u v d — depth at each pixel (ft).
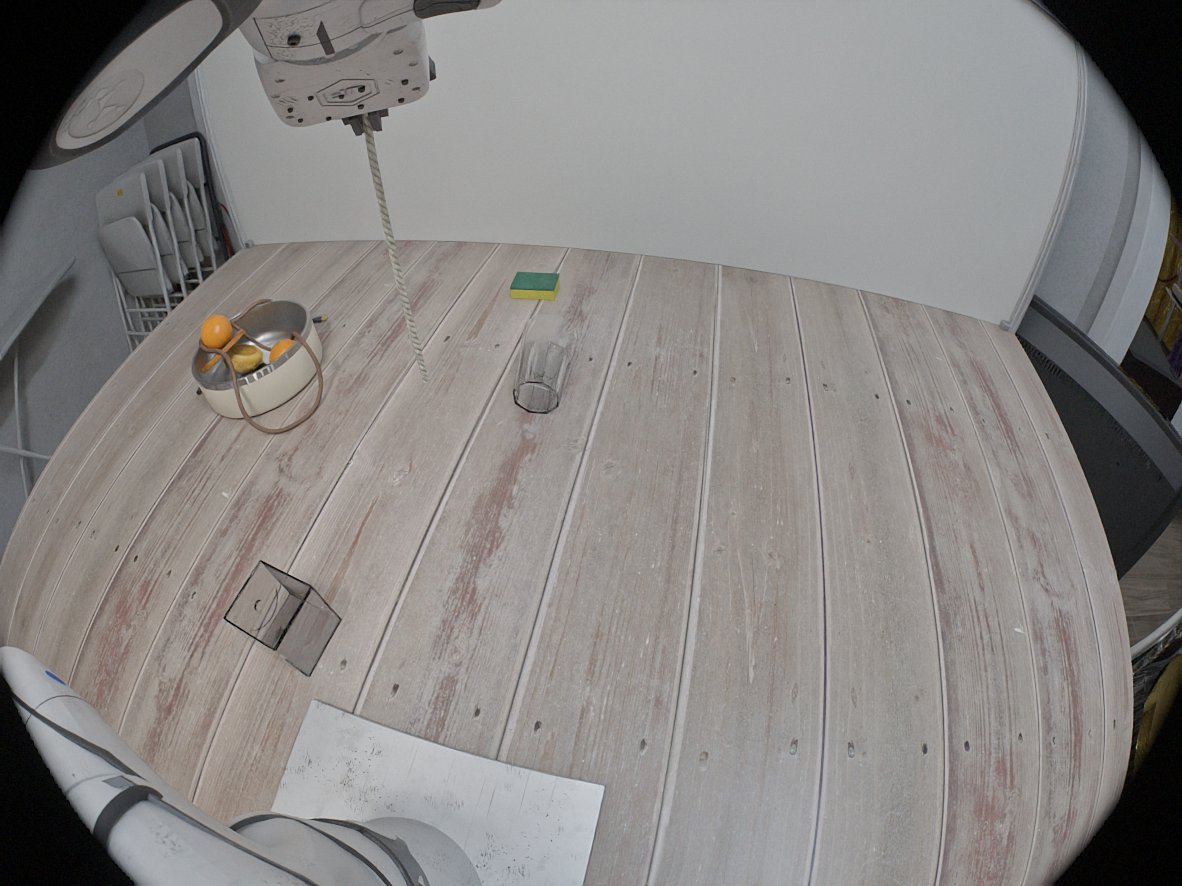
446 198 3.296
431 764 1.338
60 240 3.867
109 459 2.176
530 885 1.109
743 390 2.478
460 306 2.964
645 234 3.252
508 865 1.147
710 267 3.273
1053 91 1.676
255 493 2.054
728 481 2.113
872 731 1.414
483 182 3.169
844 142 2.497
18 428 3.434
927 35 1.839
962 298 2.975
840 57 2.131
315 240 3.709
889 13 1.828
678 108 2.596
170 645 1.542
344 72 0.719
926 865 1.063
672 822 1.275
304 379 2.469
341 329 2.852
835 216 2.852
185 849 0.264
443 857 1.056
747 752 1.409
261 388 2.270
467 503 2.040
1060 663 1.451
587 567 1.857
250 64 2.555
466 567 1.851
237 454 2.206
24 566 1.627
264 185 3.358
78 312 4.620
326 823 0.788
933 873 1.035
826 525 1.962
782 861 1.165
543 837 1.208
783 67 2.271
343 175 3.245
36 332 3.856
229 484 2.084
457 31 2.408
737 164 2.773
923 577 1.784
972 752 1.302
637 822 1.278
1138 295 3.195
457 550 1.898
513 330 2.794
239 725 1.386
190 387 2.555
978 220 2.551
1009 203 2.383
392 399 2.441
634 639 1.675
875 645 1.618
